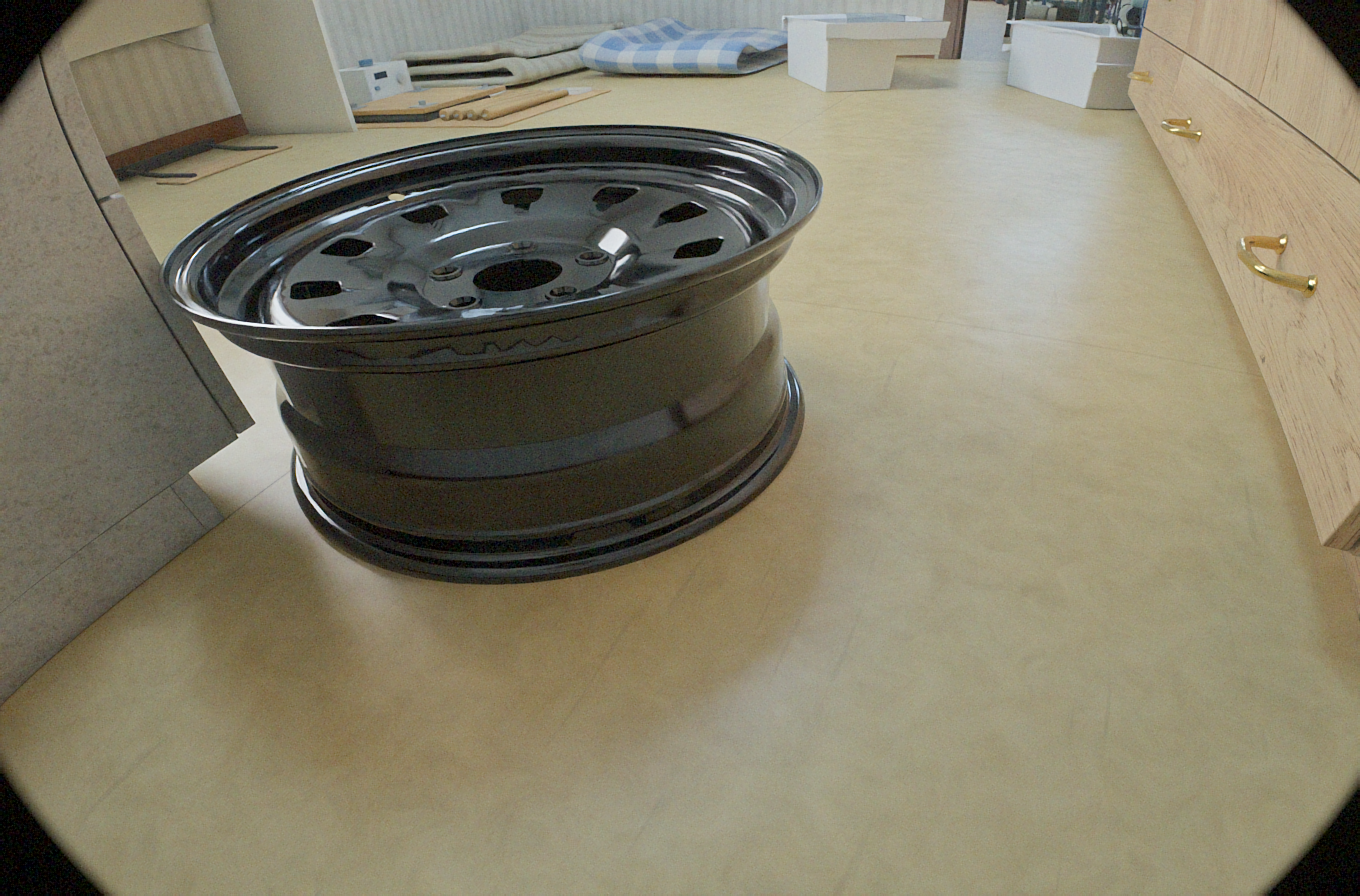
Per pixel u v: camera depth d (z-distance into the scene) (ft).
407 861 1.009
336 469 1.449
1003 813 1.024
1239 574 1.380
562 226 1.954
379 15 8.010
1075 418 1.881
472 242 1.924
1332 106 1.350
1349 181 1.267
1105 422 1.858
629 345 1.274
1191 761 1.055
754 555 1.527
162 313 1.436
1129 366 2.091
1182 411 1.880
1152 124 3.843
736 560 1.517
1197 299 2.465
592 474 1.396
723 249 1.575
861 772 1.105
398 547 1.544
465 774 1.135
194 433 1.582
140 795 1.086
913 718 1.181
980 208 3.379
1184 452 1.730
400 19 8.316
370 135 6.052
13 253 1.105
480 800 1.096
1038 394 1.988
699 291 1.227
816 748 1.147
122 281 1.328
